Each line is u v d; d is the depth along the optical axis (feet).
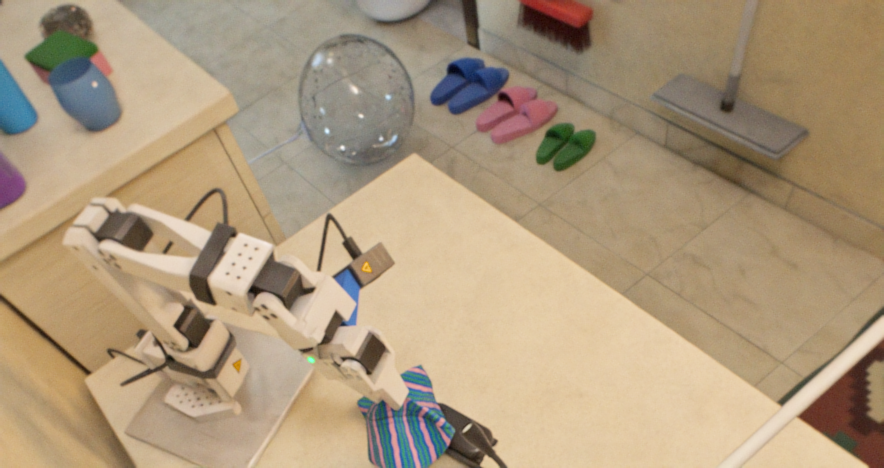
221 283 1.547
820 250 5.275
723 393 2.057
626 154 6.211
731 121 5.084
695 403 2.057
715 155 5.749
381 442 2.011
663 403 2.077
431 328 2.394
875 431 4.453
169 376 2.472
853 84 4.469
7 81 2.479
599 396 2.131
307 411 2.313
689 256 5.482
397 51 7.761
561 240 5.825
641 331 2.224
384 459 2.029
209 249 1.585
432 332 2.384
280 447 2.259
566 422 2.107
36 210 2.354
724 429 1.997
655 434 2.030
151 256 1.593
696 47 5.243
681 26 5.229
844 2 4.197
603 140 6.364
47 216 2.384
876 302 4.950
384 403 1.961
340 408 2.294
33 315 2.621
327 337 1.702
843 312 4.959
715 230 5.569
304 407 2.324
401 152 6.826
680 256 5.499
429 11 8.062
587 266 5.626
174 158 2.569
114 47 2.837
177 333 1.926
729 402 2.038
